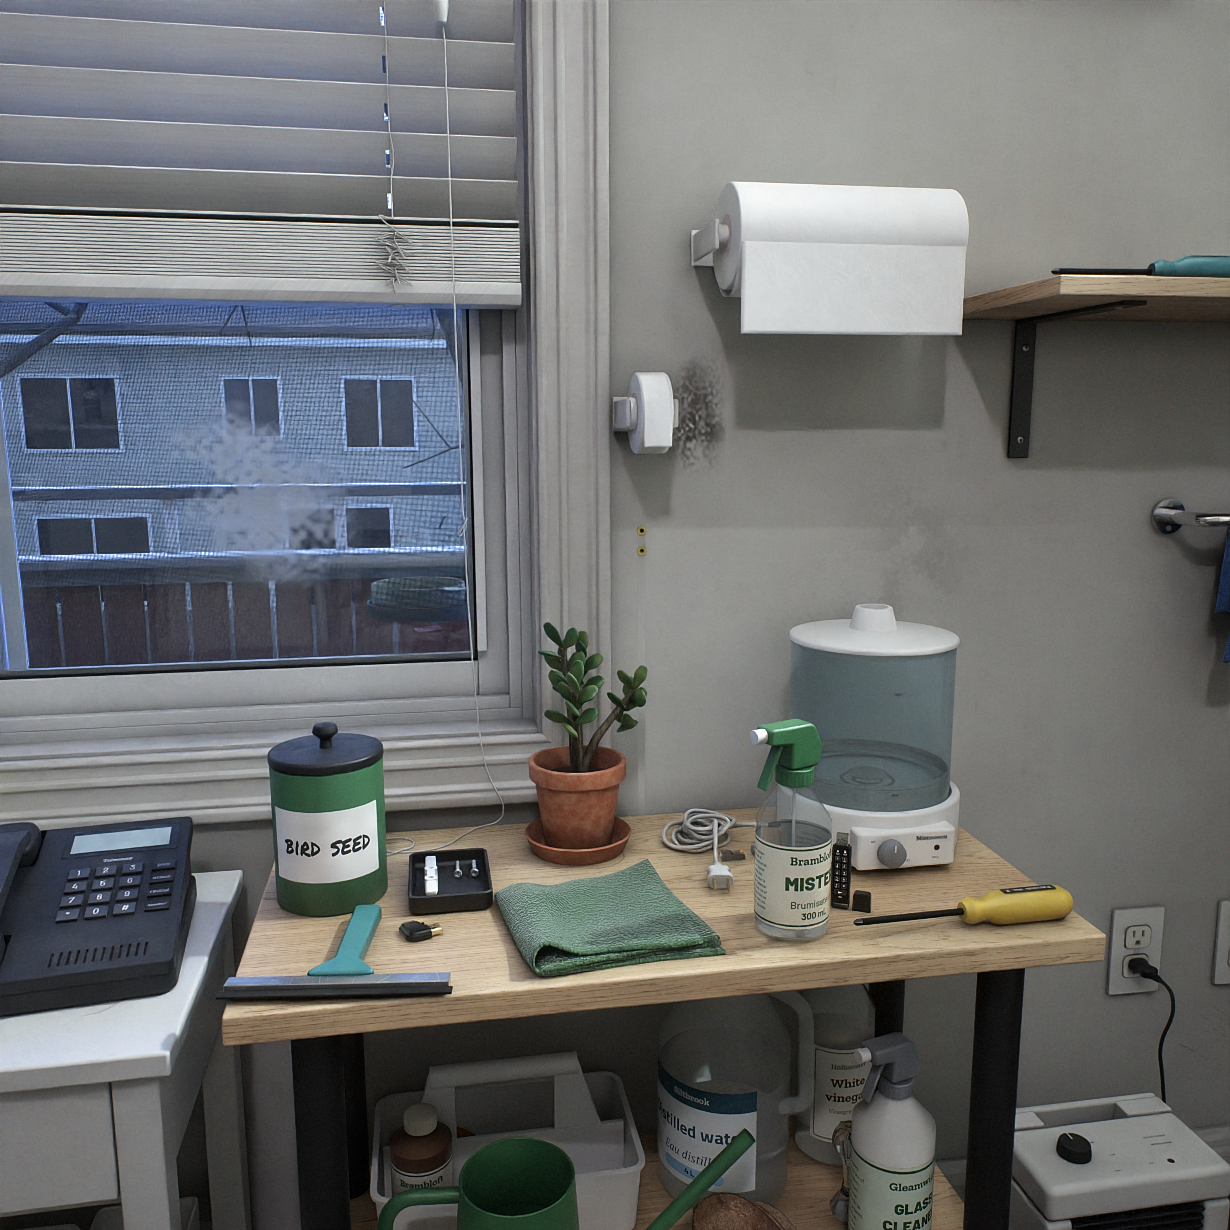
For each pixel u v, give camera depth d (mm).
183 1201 1134
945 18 1125
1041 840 1312
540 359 1103
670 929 893
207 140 1030
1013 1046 963
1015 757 1287
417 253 1063
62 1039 815
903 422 1191
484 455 1180
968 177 1158
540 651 1060
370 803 955
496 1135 1107
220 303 1068
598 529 1135
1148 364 1231
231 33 1015
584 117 1068
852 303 1032
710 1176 982
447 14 1024
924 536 1218
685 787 1219
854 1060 1148
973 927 924
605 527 1135
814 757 895
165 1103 829
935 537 1221
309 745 977
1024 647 1264
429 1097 1084
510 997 826
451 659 1214
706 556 1178
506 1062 1093
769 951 883
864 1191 993
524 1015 831
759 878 905
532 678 1214
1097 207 1189
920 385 1188
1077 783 1308
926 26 1123
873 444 1189
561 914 923
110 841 1002
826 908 903
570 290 1095
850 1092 1154
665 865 1055
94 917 905
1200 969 1386
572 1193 942
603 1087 1205
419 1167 1024
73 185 1019
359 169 1068
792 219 1008
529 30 1056
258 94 1031
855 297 1032
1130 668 1294
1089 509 1249
